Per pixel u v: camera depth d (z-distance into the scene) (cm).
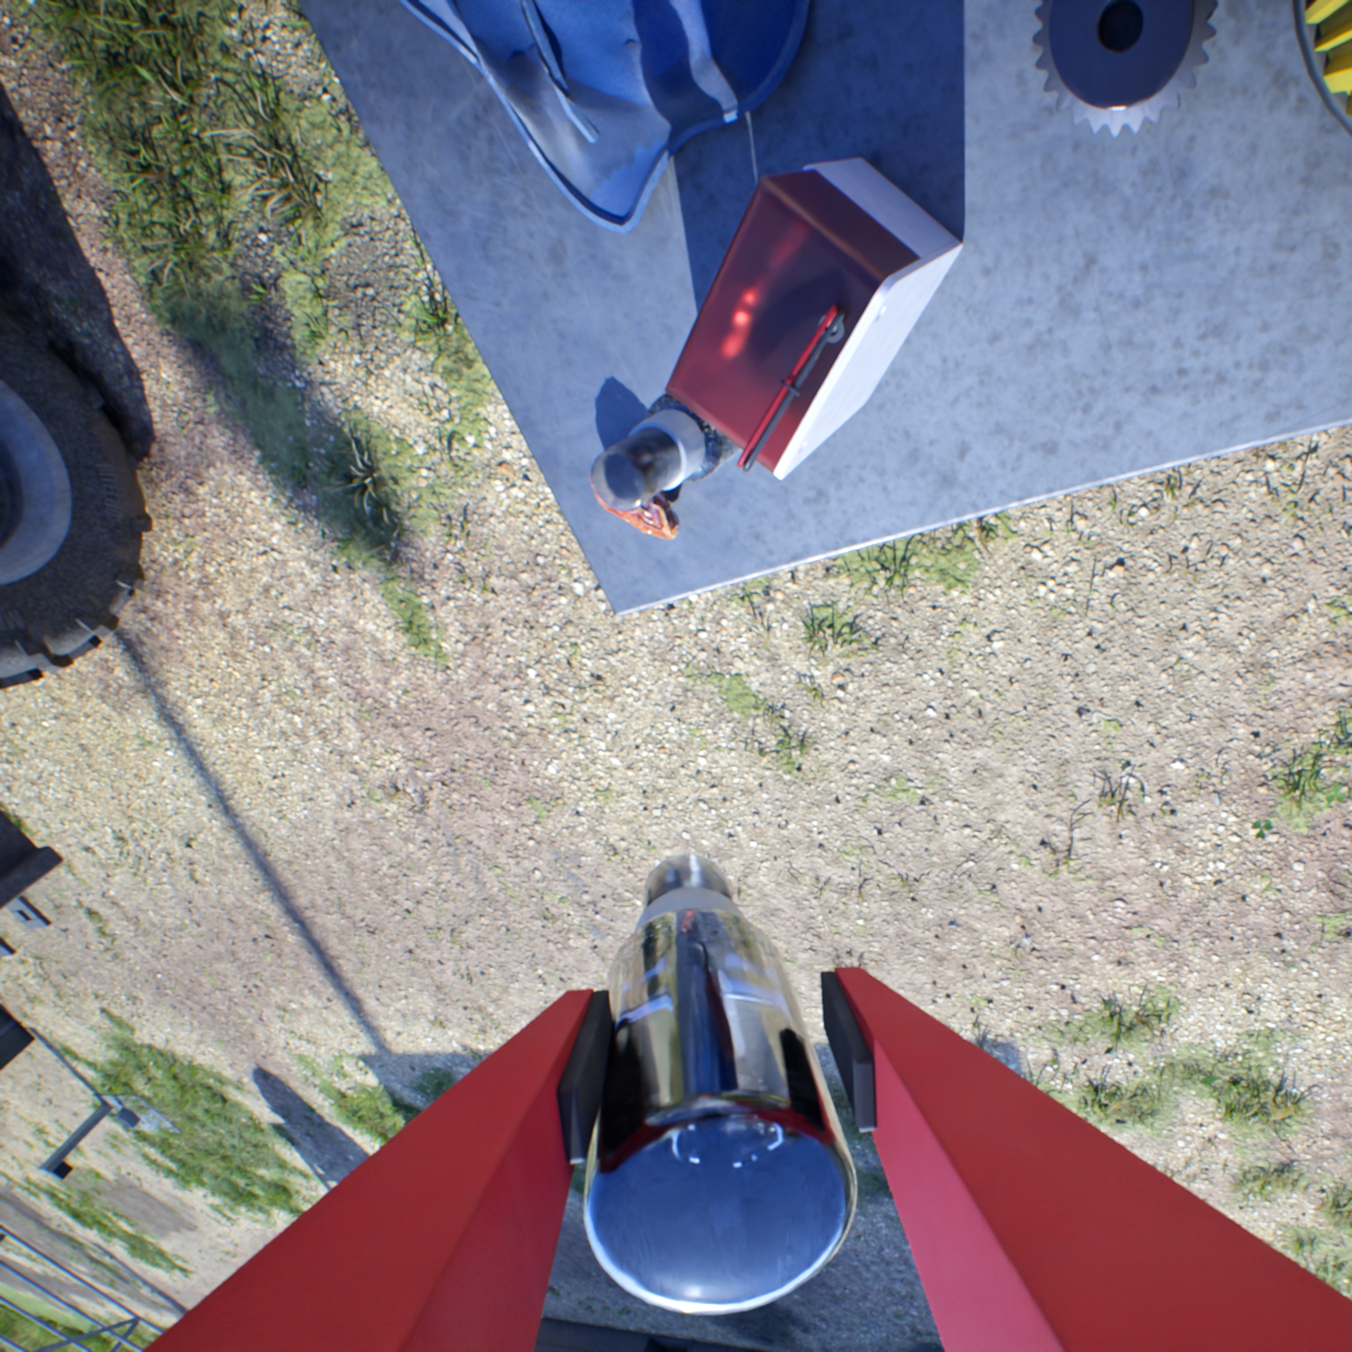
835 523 37.4
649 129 28.6
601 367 35.4
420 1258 5.3
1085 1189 5.8
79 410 128.6
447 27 27.7
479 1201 6.0
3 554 122.4
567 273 33.3
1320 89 23.8
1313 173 25.8
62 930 265.6
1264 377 29.9
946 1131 6.8
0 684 125.1
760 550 39.1
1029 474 34.1
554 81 26.1
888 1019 9.8
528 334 35.2
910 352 32.3
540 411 37.3
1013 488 34.6
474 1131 7.2
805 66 27.2
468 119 30.4
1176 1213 5.4
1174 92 24.6
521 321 34.9
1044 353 31.2
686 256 31.9
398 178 32.3
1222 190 26.7
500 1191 6.5
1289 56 24.1
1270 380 29.9
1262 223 27.0
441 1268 5.2
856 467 35.6
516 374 36.5
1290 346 29.1
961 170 28.1
